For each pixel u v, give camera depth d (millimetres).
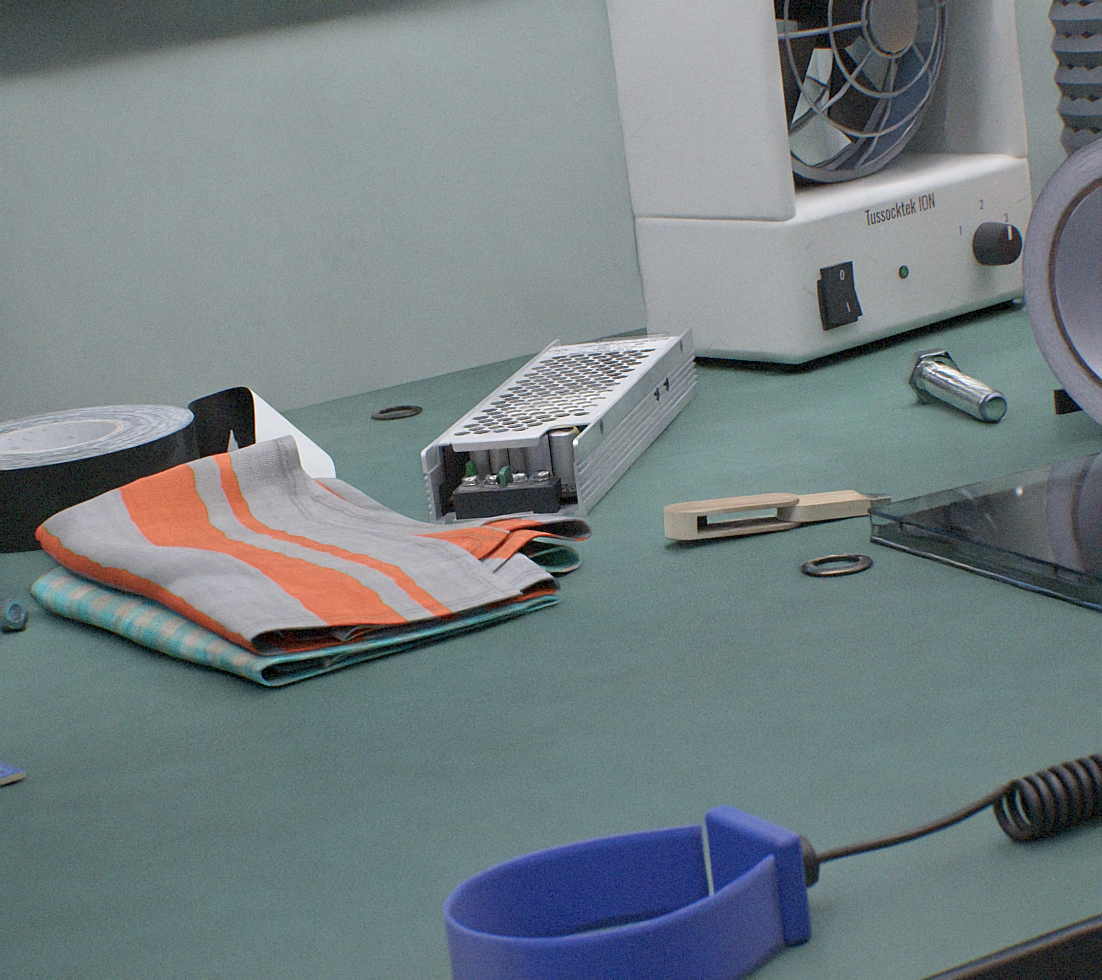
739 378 1277
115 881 767
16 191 1337
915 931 669
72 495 1130
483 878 676
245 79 1383
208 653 936
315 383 1419
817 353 1268
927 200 1301
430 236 1439
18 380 1348
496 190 1454
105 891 761
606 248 1487
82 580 1023
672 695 859
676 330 1310
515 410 1137
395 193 1427
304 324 1413
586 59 1469
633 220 1493
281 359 1409
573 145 1471
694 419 1210
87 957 718
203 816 808
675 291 1304
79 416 1210
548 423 1106
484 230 1453
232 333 1395
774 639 900
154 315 1376
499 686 889
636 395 1157
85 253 1356
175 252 1377
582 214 1478
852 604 925
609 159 1482
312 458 1188
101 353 1365
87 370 1363
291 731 872
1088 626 873
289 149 1398
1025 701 814
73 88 1344
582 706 860
